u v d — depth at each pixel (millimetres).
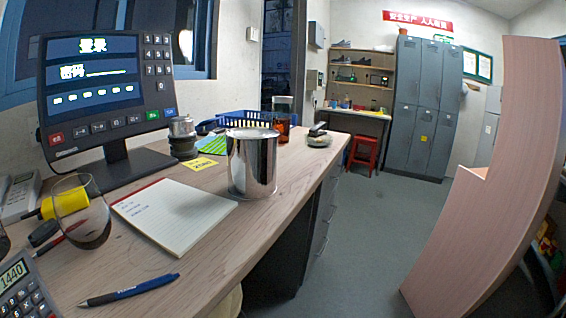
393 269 968
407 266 968
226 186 415
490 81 1515
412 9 1838
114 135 403
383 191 1922
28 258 100
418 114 1980
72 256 167
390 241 1212
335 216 1541
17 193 195
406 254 1067
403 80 1960
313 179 460
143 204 312
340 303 803
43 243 159
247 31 1059
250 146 333
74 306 103
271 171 368
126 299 144
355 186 2037
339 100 2734
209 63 938
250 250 249
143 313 136
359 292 854
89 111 337
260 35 1186
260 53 1233
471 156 1975
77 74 292
